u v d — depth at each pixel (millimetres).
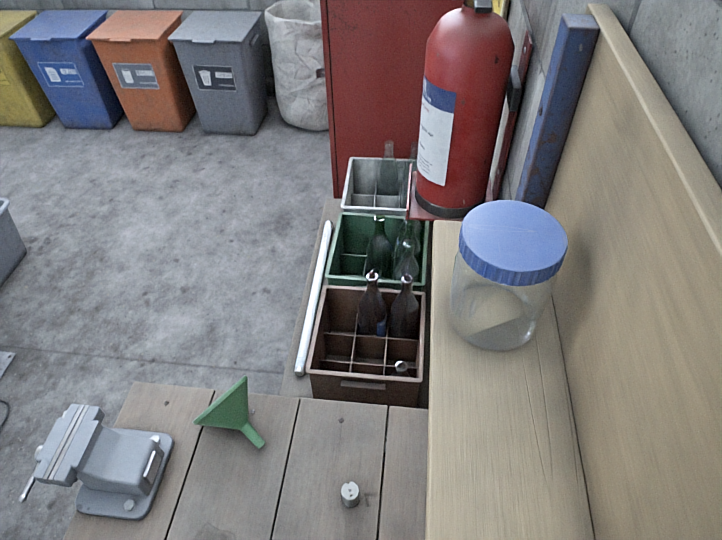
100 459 801
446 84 734
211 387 1948
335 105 1664
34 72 2937
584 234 389
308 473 871
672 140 274
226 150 3037
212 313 2194
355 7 1429
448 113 763
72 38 2743
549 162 470
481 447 366
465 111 753
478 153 813
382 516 822
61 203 2723
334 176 1880
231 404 854
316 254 1641
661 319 263
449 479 351
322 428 927
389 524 814
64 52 2823
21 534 1586
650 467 262
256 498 844
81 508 820
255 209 2661
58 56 2845
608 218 344
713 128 267
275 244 2480
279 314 2186
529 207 393
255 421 939
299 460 887
